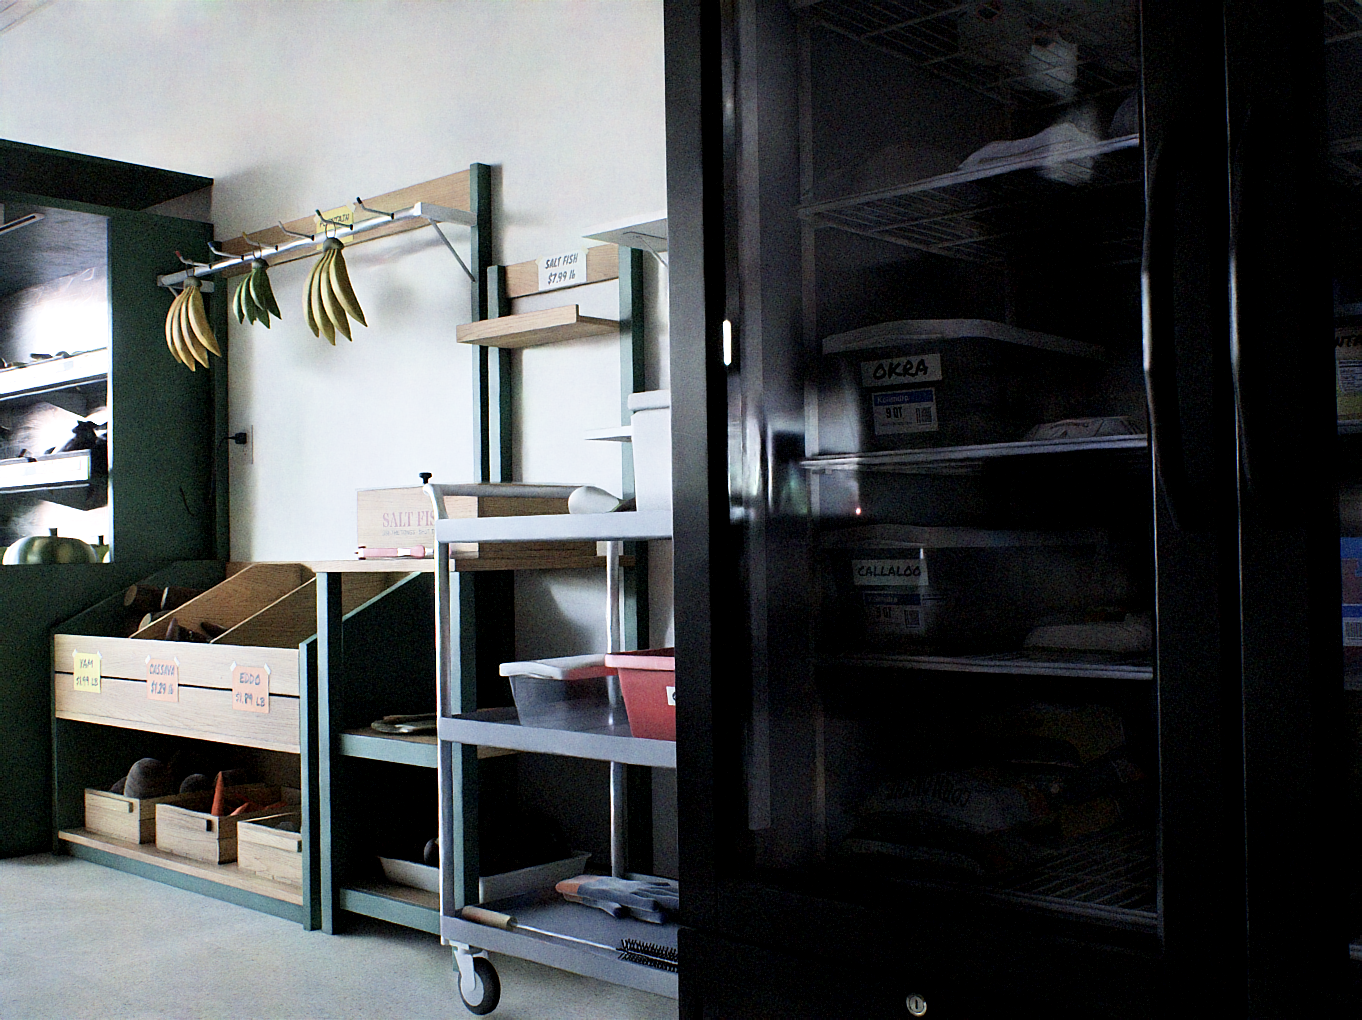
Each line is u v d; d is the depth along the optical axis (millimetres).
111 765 4072
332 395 4020
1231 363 1196
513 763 3480
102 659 3773
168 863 3548
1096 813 1860
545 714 2771
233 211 4375
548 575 3424
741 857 1657
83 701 3845
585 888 2680
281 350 4193
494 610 3487
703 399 1660
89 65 5020
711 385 1659
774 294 1770
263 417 4255
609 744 2285
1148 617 1971
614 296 3282
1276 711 1224
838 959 1529
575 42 3372
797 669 1783
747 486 1709
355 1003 2623
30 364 4677
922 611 1682
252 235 4257
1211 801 1261
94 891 3528
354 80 3960
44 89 5259
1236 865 1264
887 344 1690
